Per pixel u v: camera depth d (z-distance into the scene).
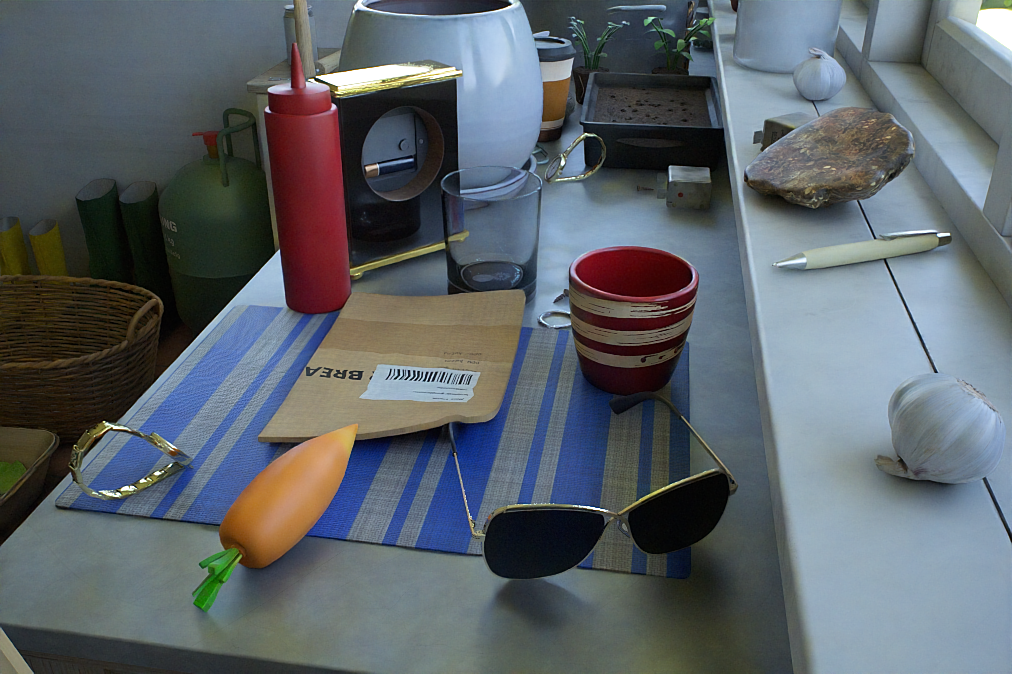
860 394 0.476
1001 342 0.524
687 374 0.689
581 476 0.581
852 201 0.717
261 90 1.970
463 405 0.631
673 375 0.688
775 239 0.651
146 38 2.353
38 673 0.508
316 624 0.476
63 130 2.512
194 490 0.567
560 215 0.967
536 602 0.490
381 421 0.609
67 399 1.969
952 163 0.713
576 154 1.143
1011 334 0.532
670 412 0.645
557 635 0.470
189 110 2.427
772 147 0.730
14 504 1.795
